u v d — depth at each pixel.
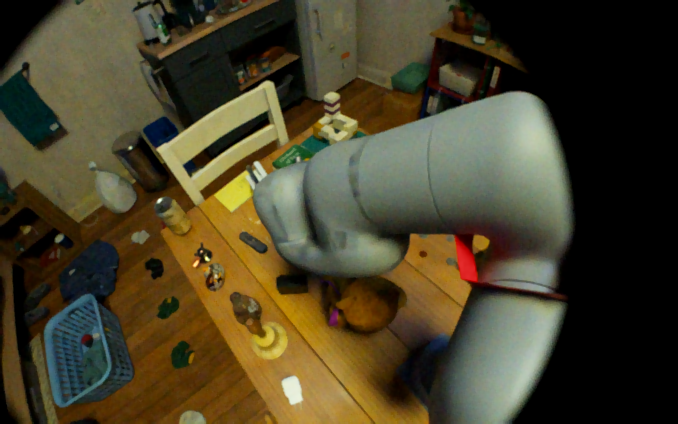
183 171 0.808
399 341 0.539
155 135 2.103
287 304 0.640
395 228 0.186
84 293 1.675
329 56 1.991
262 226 0.783
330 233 0.228
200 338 1.412
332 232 0.226
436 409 0.148
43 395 1.424
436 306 0.556
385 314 0.403
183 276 1.650
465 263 0.159
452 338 0.156
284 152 0.866
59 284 1.870
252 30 1.609
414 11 1.593
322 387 0.529
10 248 1.764
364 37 2.072
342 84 2.260
